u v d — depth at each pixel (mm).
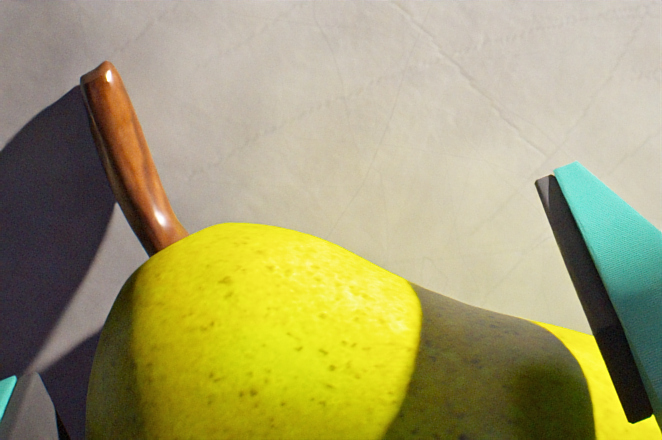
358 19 152
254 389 129
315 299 136
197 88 152
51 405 139
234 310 135
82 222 155
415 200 160
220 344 133
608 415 128
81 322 160
